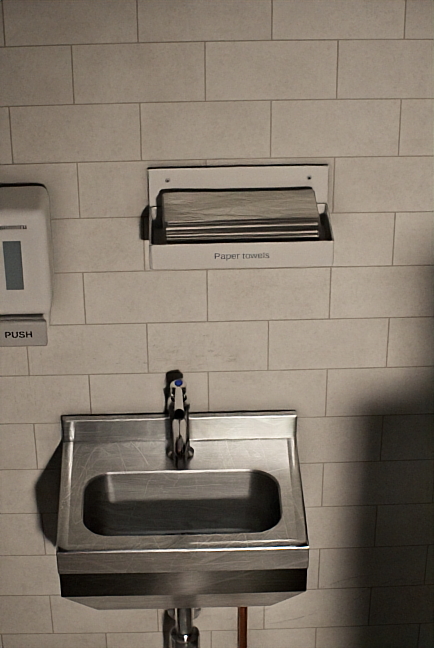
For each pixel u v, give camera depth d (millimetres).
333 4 2441
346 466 2915
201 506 2807
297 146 2569
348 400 2837
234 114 2535
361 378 2813
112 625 3105
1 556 3002
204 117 2536
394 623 3129
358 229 2654
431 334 2769
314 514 2972
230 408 2837
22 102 2510
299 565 2632
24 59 2471
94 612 3085
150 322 2736
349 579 3062
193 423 2826
